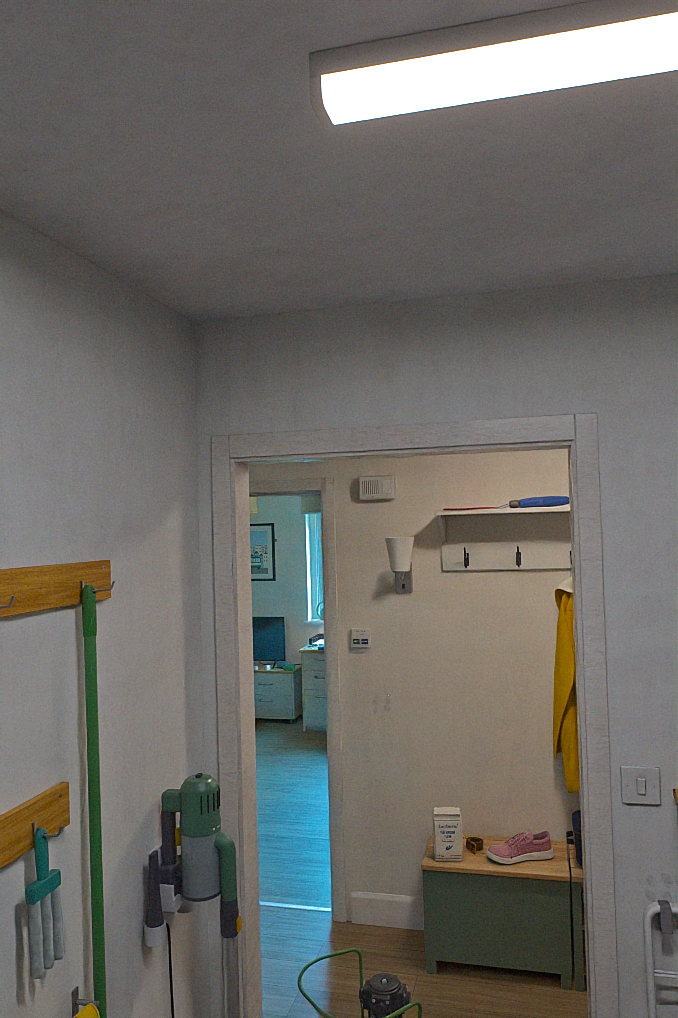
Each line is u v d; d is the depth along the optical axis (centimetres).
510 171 124.8
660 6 82.3
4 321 133.6
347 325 198.2
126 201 132.0
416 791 352.1
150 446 182.8
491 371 189.1
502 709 343.3
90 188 126.6
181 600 195.9
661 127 112.1
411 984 307.6
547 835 319.5
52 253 147.7
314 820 482.9
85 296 158.2
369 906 354.7
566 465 338.4
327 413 199.1
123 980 163.5
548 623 339.1
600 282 183.2
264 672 726.0
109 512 164.3
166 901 173.7
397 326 195.0
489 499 346.3
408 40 88.9
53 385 146.6
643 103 105.5
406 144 115.0
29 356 139.9
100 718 158.4
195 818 172.4
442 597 350.7
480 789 345.1
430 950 314.0
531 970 304.2
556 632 338.3
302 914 365.8
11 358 135.1
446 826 316.4
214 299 189.3
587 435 182.0
